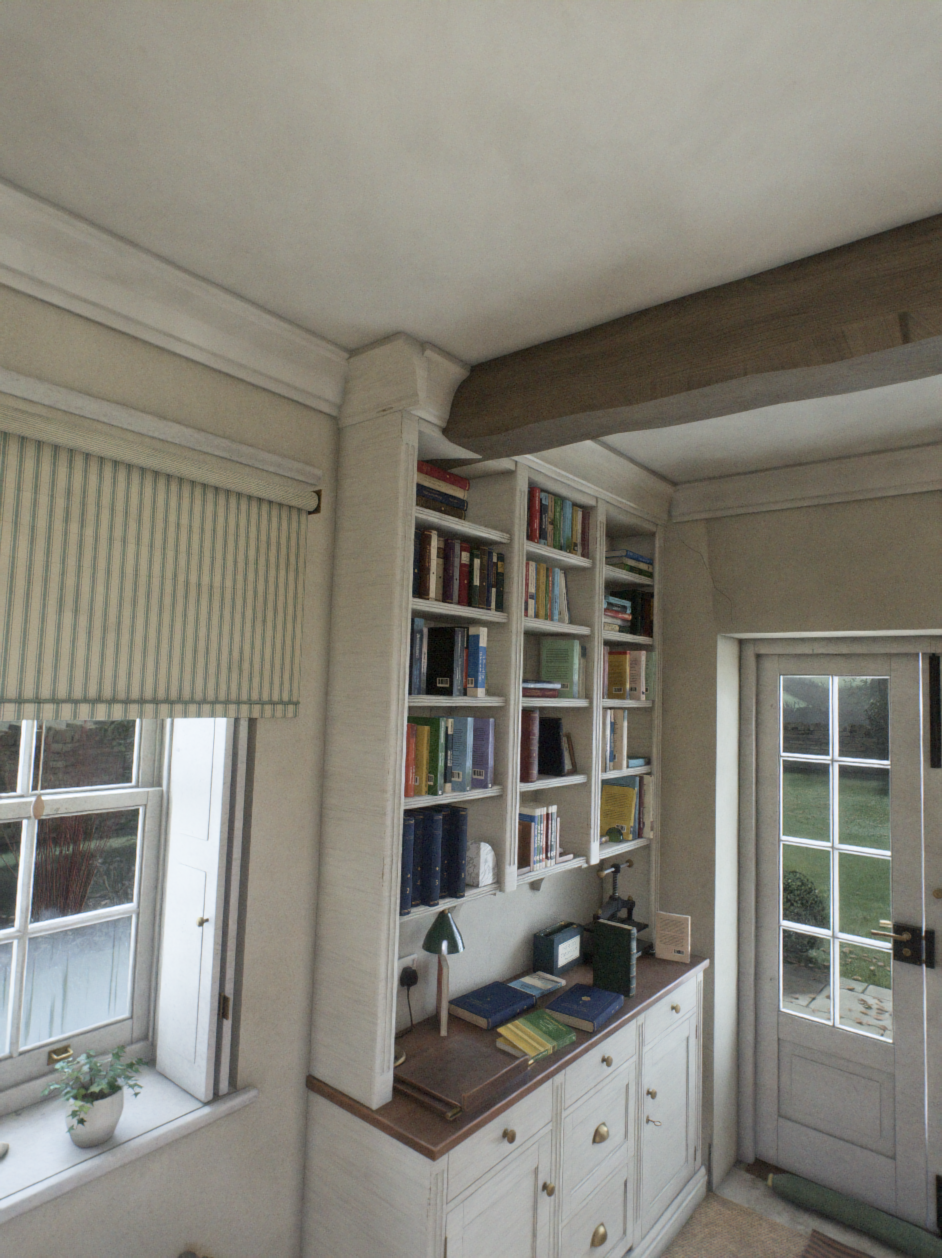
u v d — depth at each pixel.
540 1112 1.927
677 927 2.752
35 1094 1.626
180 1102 1.649
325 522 1.949
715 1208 2.659
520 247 1.408
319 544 1.932
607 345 1.675
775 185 1.215
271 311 1.683
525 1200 1.879
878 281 1.323
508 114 1.084
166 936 1.790
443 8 0.918
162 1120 1.579
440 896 1.953
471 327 1.727
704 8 0.907
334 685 1.922
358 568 1.899
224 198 1.294
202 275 1.543
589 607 2.589
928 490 2.476
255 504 1.710
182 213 1.340
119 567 1.461
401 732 1.817
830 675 2.915
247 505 1.693
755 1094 2.961
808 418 2.216
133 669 1.478
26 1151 1.462
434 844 1.889
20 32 0.973
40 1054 1.653
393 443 1.853
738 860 3.030
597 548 2.593
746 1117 2.938
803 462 2.628
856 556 2.610
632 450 2.560
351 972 1.797
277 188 1.263
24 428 1.301
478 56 0.986
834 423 2.249
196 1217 1.622
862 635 2.758
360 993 1.772
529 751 2.239
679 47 0.962
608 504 2.675
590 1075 2.129
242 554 1.678
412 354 1.785
